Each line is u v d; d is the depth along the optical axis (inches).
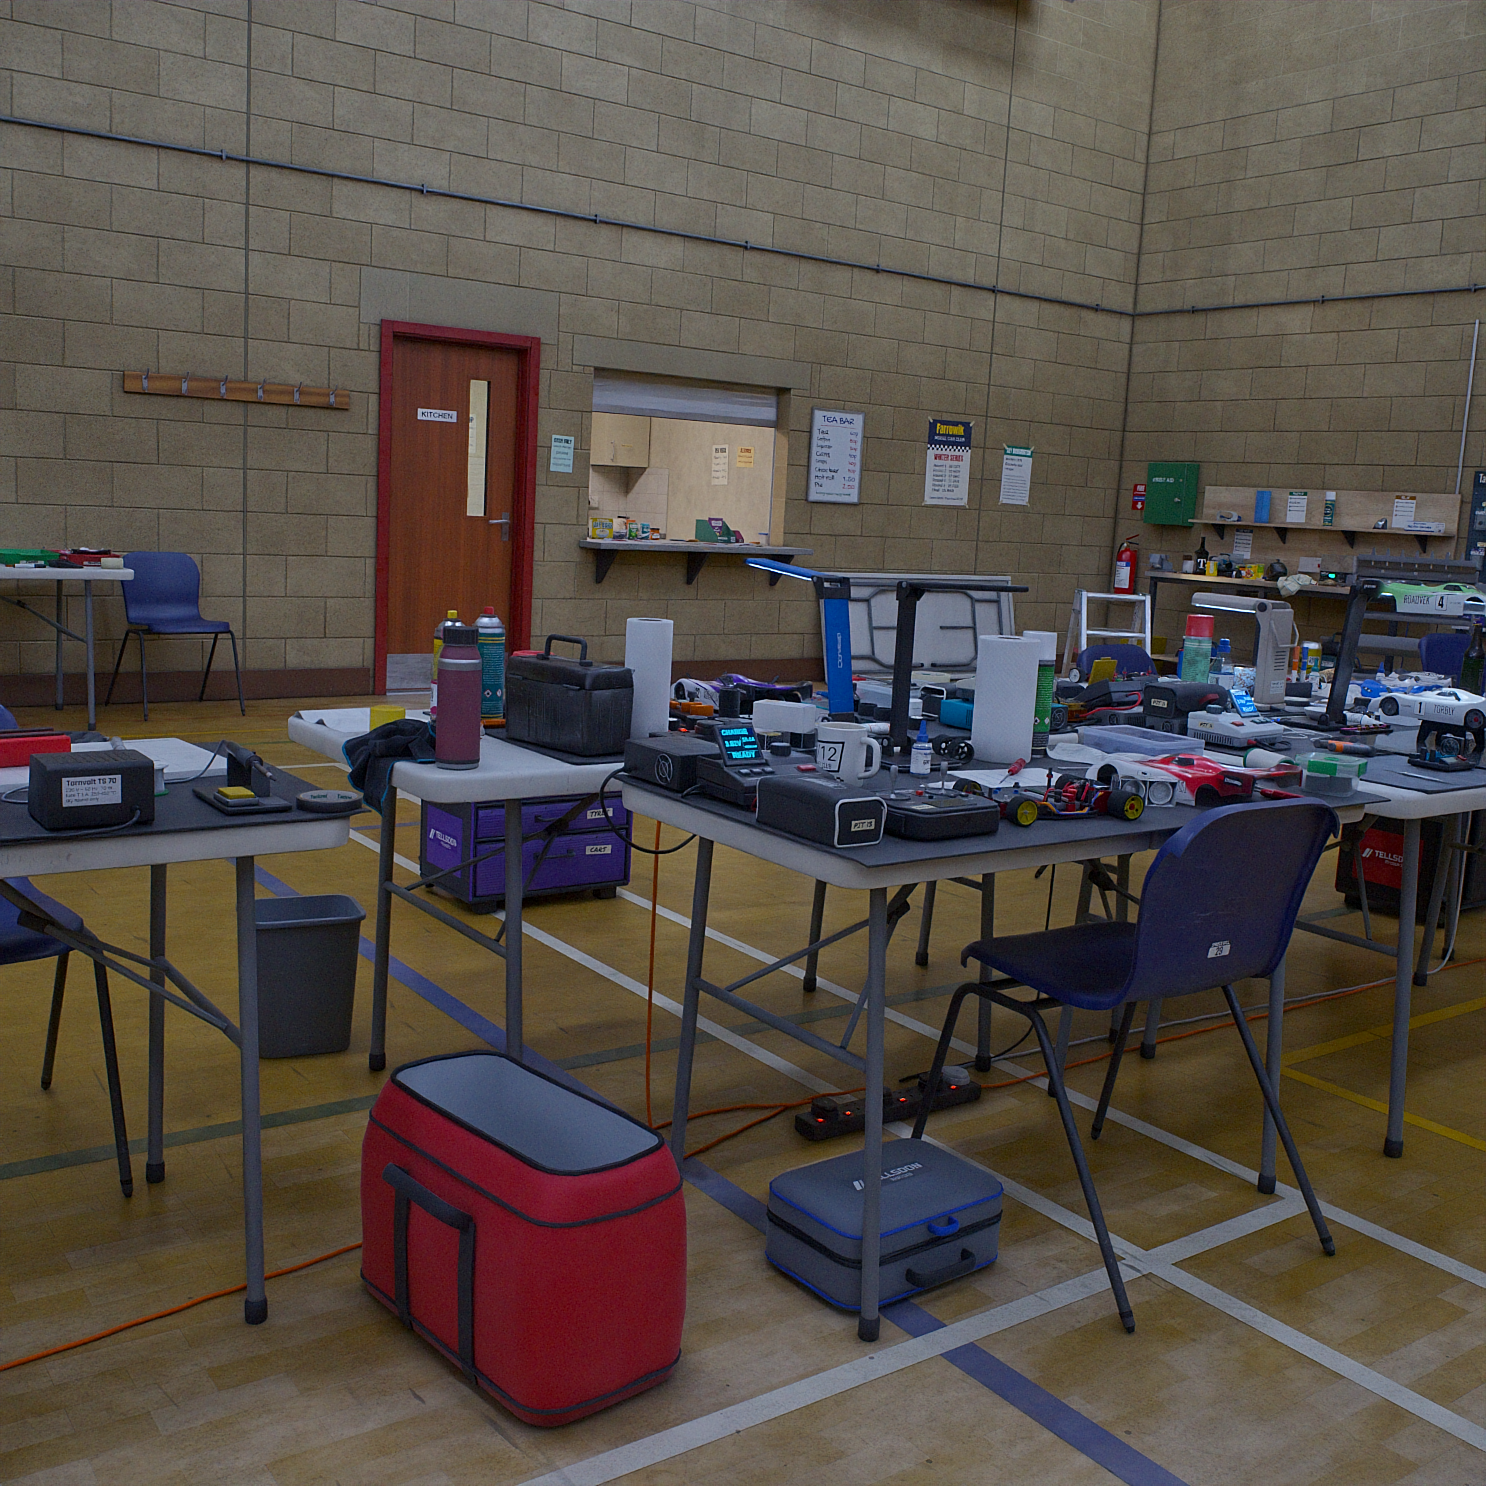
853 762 97.20
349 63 315.69
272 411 317.97
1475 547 381.55
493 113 335.85
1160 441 460.20
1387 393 399.80
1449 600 126.80
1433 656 265.17
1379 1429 80.89
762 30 372.86
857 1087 125.57
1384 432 401.09
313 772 247.33
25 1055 122.25
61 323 291.56
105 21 287.50
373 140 321.36
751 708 126.86
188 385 306.38
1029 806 88.88
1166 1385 84.17
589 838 176.54
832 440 404.90
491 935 162.65
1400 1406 83.15
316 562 328.65
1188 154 446.58
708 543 381.10
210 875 180.48
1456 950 177.19
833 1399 81.26
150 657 311.36
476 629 96.95
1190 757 101.40
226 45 300.97
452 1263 80.48
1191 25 443.29
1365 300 403.49
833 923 174.68
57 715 289.67
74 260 291.13
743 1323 88.38
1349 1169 114.27
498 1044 130.72
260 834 79.73
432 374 341.07
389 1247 85.46
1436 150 385.40
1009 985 101.52
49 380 291.97
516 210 342.73
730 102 370.84
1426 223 388.54
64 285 290.80
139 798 76.59
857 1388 82.40
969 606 440.51
